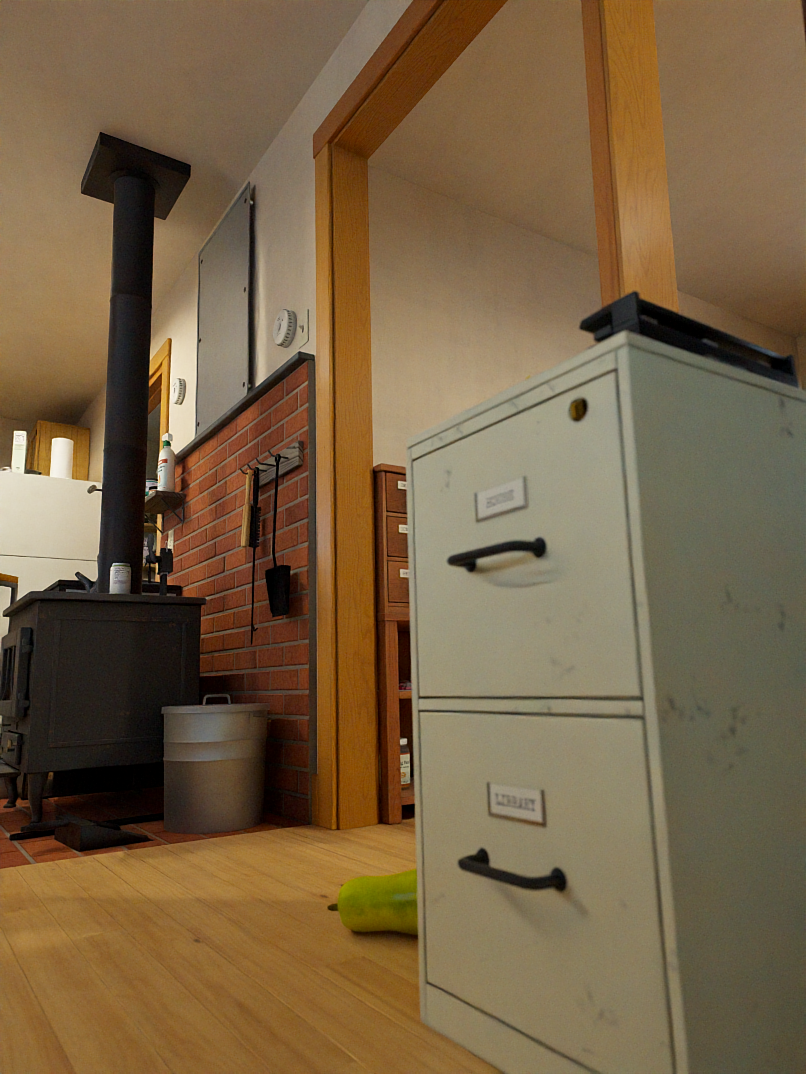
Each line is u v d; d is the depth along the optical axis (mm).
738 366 861
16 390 5279
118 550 2749
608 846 699
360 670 2225
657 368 748
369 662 2246
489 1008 814
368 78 2274
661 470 726
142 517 2838
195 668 2592
